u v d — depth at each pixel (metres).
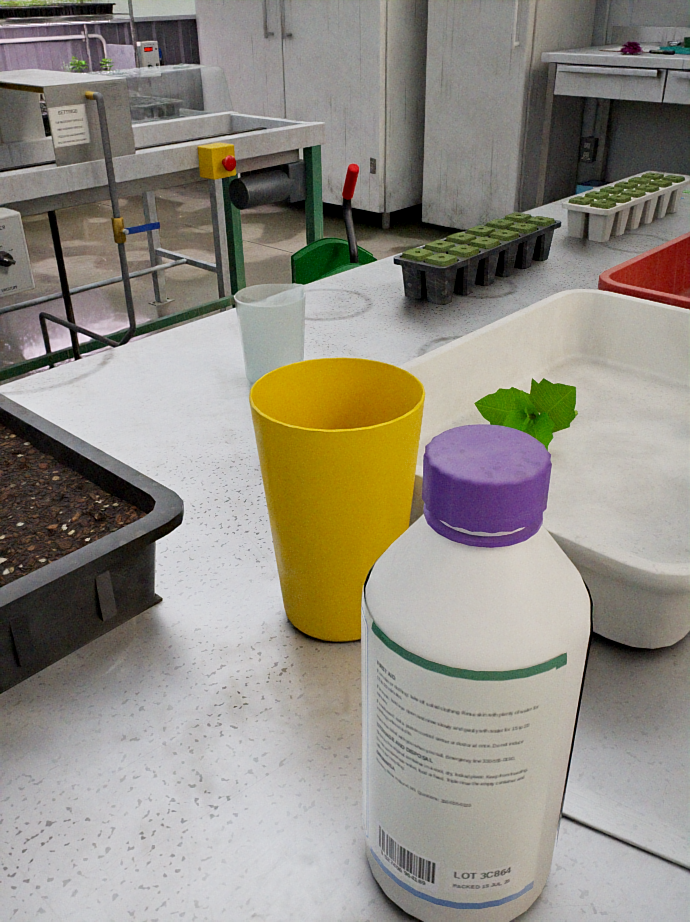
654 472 0.559
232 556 0.489
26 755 0.365
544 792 0.265
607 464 0.570
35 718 0.383
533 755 0.252
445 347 0.603
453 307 0.856
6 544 0.419
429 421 0.604
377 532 0.387
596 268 0.964
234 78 4.905
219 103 5.068
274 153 2.505
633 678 0.400
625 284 0.721
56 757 0.364
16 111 2.303
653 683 0.397
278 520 0.395
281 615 0.443
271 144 2.432
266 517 0.525
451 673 0.234
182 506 0.427
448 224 4.526
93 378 0.714
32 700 0.393
